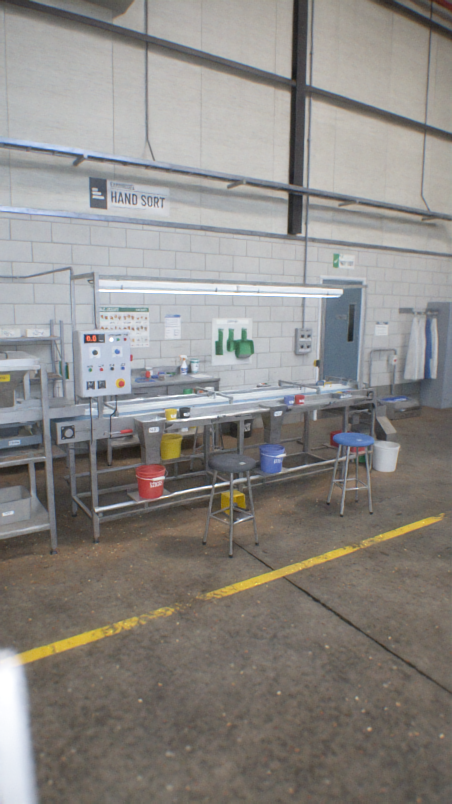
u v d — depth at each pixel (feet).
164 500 14.554
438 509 14.071
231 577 10.442
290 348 23.569
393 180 25.471
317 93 21.711
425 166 26.603
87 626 8.743
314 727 6.643
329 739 6.448
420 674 7.636
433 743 6.367
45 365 10.541
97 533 11.837
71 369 18.246
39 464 17.639
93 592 9.804
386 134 24.720
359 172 24.150
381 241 25.679
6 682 1.699
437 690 7.299
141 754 6.191
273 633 8.634
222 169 20.203
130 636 8.499
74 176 17.210
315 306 23.989
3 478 16.154
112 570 10.645
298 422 24.576
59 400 12.474
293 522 13.165
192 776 5.898
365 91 23.566
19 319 17.015
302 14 20.616
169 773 5.932
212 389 15.308
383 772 5.956
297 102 21.184
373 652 8.150
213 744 6.361
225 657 8.016
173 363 20.426
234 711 6.912
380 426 17.311
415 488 15.719
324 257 23.806
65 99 16.635
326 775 5.922
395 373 27.875
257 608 9.362
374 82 23.780
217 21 19.048
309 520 13.297
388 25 23.701
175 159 19.071
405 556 11.377
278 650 8.196
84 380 10.619
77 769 5.952
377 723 6.705
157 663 7.853
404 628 8.775
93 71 16.957
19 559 11.018
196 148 19.455
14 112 15.883
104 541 11.958
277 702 7.082
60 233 17.277
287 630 8.719
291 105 21.447
